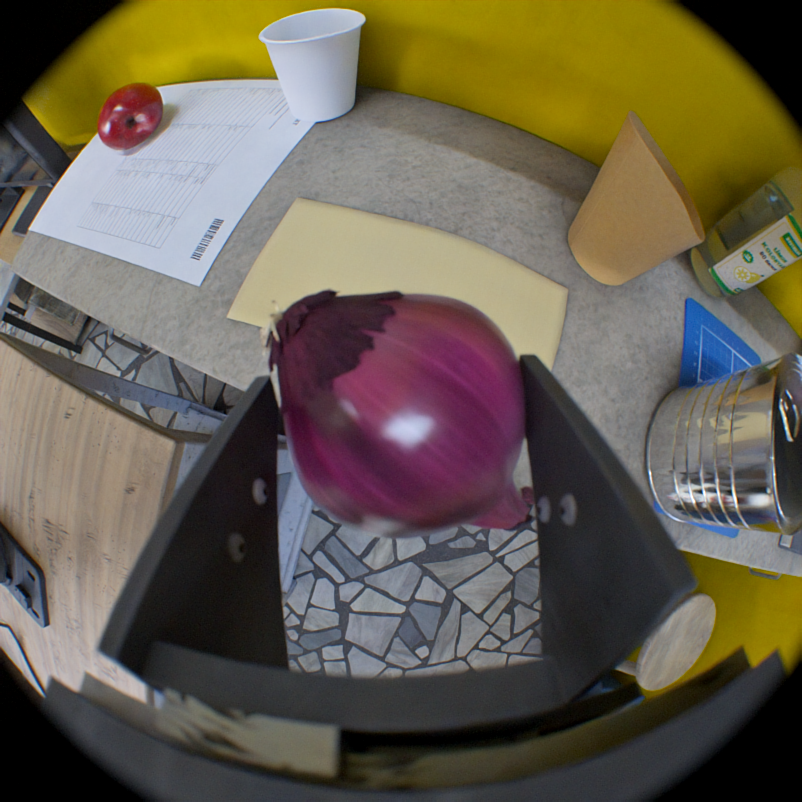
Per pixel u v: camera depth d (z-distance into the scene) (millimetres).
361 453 76
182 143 238
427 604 975
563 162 249
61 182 233
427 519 82
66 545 189
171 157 235
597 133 220
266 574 76
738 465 123
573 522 61
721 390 152
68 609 177
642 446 212
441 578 990
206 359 209
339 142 240
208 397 1044
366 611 964
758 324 239
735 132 126
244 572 65
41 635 164
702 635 549
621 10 93
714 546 201
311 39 149
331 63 180
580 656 51
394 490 77
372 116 247
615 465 51
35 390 208
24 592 160
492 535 1017
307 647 931
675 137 175
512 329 218
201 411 902
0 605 158
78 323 993
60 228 222
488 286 222
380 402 75
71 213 225
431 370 76
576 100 198
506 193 238
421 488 76
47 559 183
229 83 255
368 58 223
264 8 164
